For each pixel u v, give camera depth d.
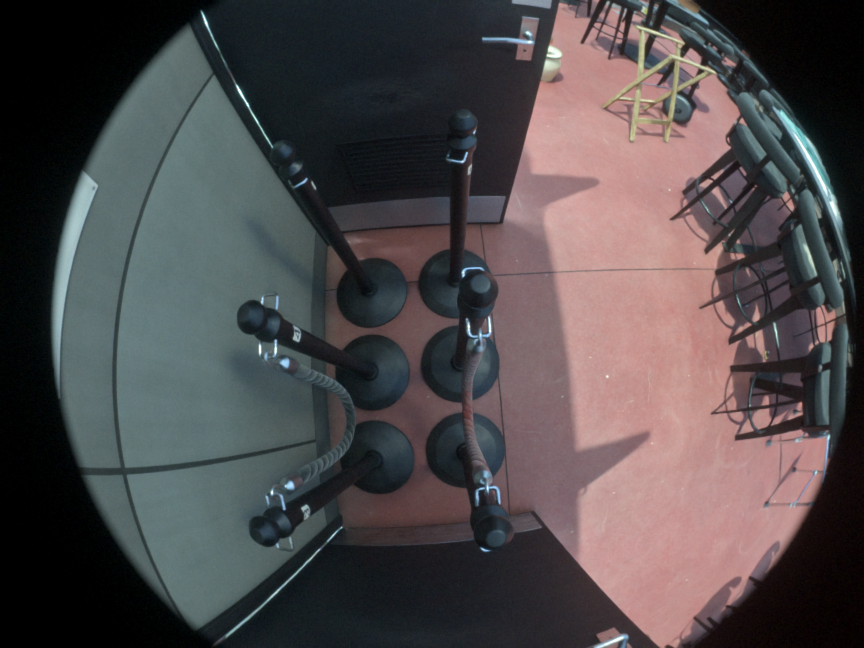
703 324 1.466
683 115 1.722
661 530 1.221
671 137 1.781
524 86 0.758
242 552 0.535
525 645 0.395
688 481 1.278
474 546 0.983
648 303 1.486
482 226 1.561
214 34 0.364
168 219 0.456
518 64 0.678
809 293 0.700
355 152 1.002
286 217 1.065
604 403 1.379
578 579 0.627
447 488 1.297
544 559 0.795
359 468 0.994
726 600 0.982
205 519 0.454
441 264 1.477
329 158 1.015
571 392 1.391
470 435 0.904
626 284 1.506
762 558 1.040
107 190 0.249
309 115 0.798
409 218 1.472
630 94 1.875
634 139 1.744
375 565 0.861
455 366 1.354
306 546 0.864
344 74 0.673
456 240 1.050
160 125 0.348
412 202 1.347
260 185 0.855
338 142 0.943
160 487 0.353
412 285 1.492
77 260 0.202
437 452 1.303
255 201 0.833
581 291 1.494
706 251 1.547
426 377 1.386
